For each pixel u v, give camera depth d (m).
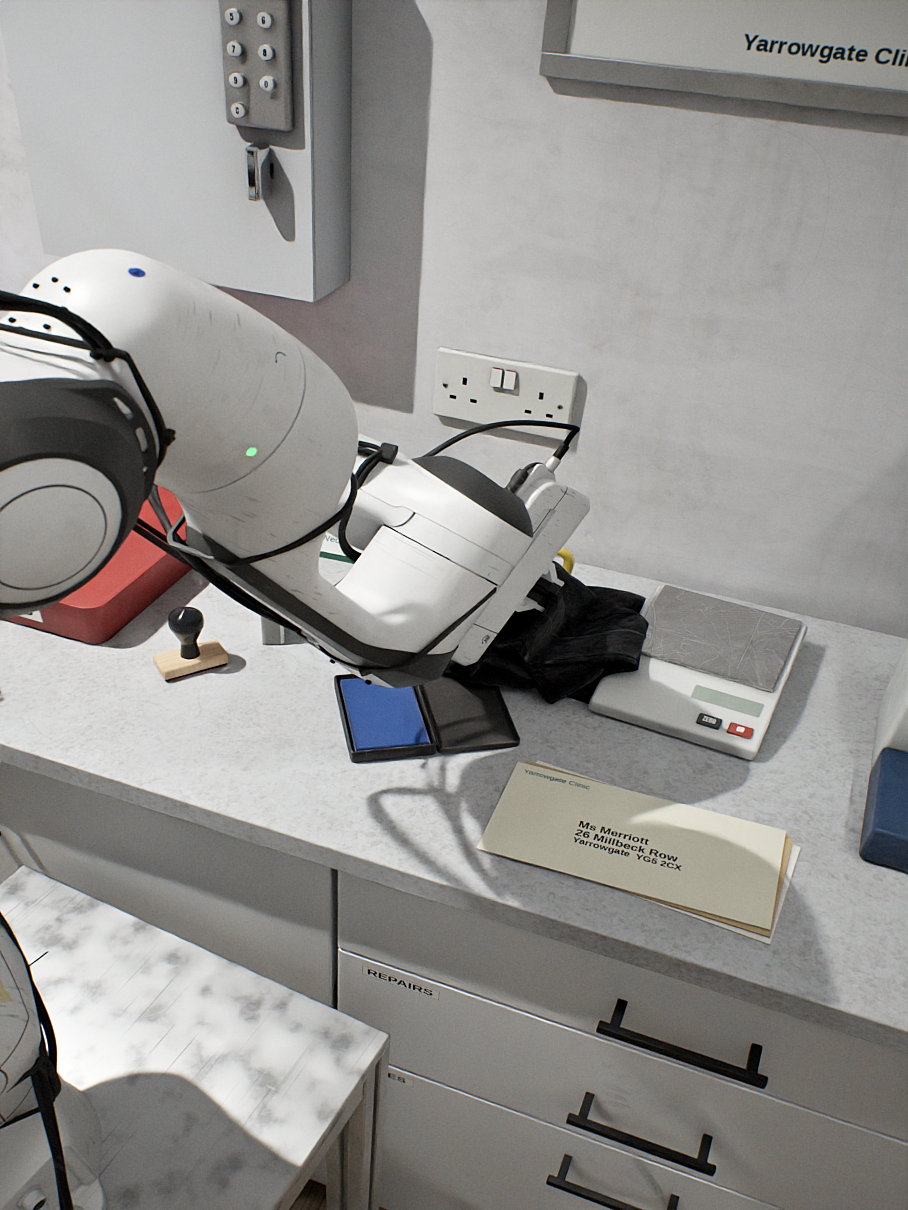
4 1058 0.527
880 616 1.124
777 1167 0.942
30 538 0.389
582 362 1.063
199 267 1.057
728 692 0.973
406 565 0.733
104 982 0.930
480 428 0.866
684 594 1.089
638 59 0.872
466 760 0.929
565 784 0.905
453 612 0.742
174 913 1.042
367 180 1.024
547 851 0.843
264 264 1.030
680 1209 1.056
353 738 0.927
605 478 1.137
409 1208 1.303
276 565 0.606
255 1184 0.797
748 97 0.857
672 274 0.978
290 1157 0.814
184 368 0.472
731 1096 0.897
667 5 0.841
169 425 0.484
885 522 1.056
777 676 0.986
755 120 0.876
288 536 0.590
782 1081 0.858
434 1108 1.108
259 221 1.003
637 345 1.032
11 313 0.472
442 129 0.969
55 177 1.051
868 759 0.956
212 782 0.892
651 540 1.165
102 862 1.028
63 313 0.428
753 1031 0.829
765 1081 0.810
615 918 0.798
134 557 1.158
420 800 0.887
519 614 1.038
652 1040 0.834
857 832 0.882
